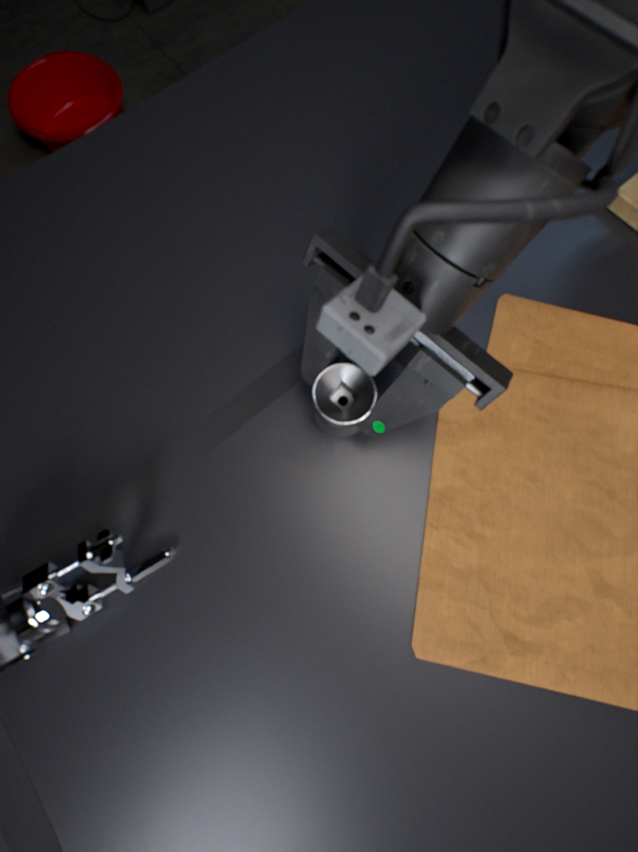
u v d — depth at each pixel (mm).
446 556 285
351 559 287
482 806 249
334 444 309
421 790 251
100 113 1450
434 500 295
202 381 324
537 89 129
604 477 299
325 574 285
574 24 119
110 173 380
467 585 281
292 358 328
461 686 266
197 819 249
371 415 265
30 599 238
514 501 294
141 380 325
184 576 285
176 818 249
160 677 269
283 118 396
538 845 244
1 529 295
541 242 356
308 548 289
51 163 383
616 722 260
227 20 1572
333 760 256
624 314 336
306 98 402
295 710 263
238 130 392
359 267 221
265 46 421
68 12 1586
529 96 131
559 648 270
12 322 339
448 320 202
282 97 403
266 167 380
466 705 263
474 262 174
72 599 256
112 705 265
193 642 274
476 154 154
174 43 1542
